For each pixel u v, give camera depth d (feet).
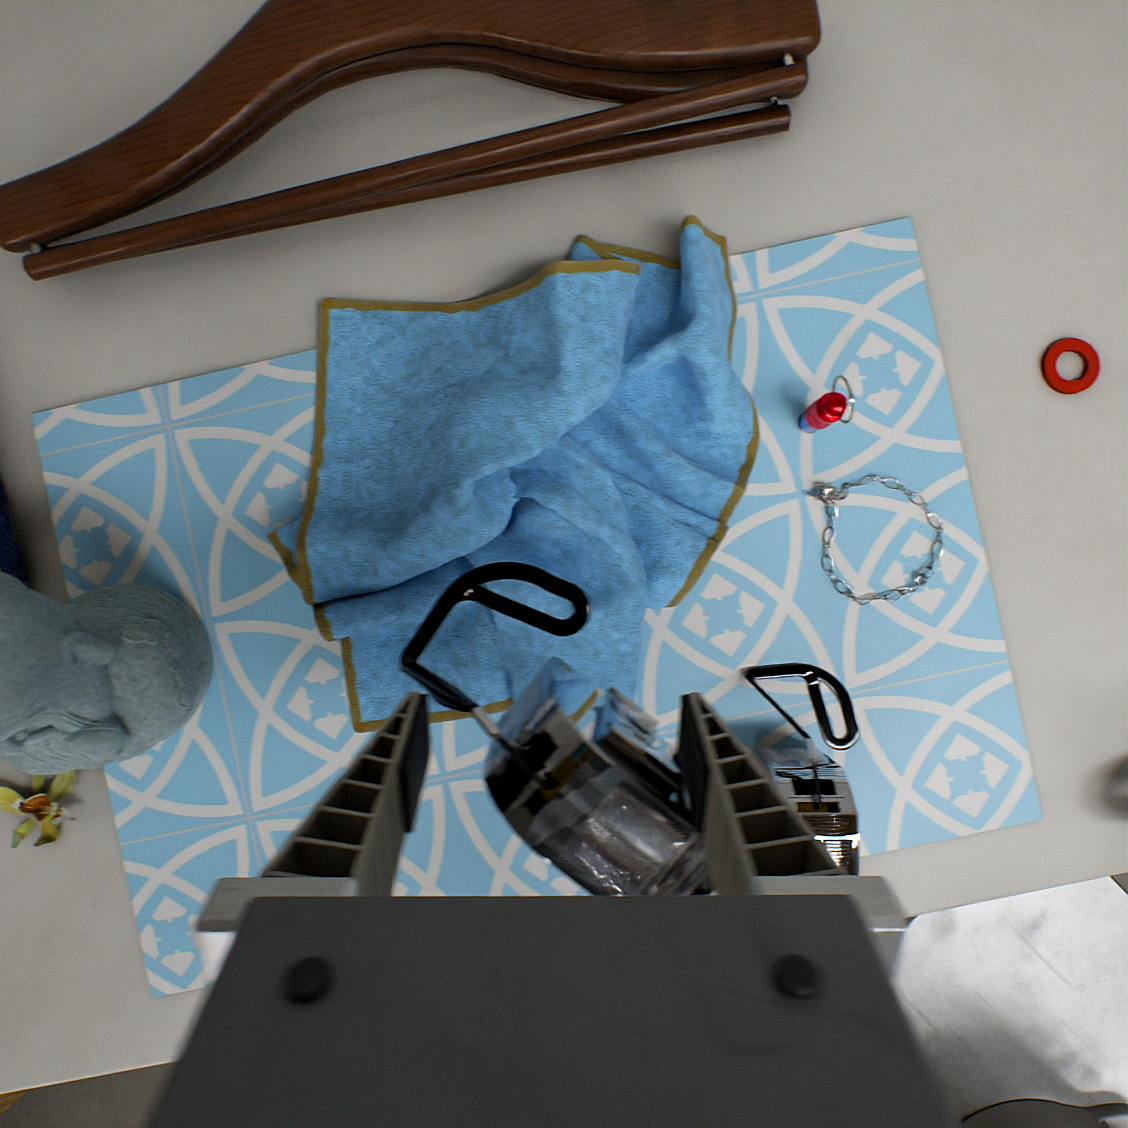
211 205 1.210
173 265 1.211
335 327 1.190
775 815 0.526
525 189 1.197
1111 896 1.600
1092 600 1.171
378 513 1.141
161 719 1.041
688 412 1.150
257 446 1.199
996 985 1.605
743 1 1.098
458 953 0.346
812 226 1.184
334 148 1.205
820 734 1.173
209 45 1.211
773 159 1.186
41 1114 4.212
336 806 0.543
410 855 1.190
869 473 1.173
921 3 1.181
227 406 1.200
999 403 1.176
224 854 1.197
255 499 1.198
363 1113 0.281
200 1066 0.296
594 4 1.103
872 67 1.183
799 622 1.175
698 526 1.138
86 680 0.953
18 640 0.862
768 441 1.177
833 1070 0.299
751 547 1.177
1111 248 1.172
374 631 1.184
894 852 1.177
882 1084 0.294
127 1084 4.200
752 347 1.179
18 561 1.177
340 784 0.546
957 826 1.167
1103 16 1.174
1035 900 1.604
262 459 1.198
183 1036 1.205
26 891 1.213
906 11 1.182
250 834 1.196
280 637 1.196
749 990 0.330
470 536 1.073
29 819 1.214
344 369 1.189
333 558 1.140
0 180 1.219
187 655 1.104
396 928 0.358
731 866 0.508
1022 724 1.173
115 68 1.215
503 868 1.186
